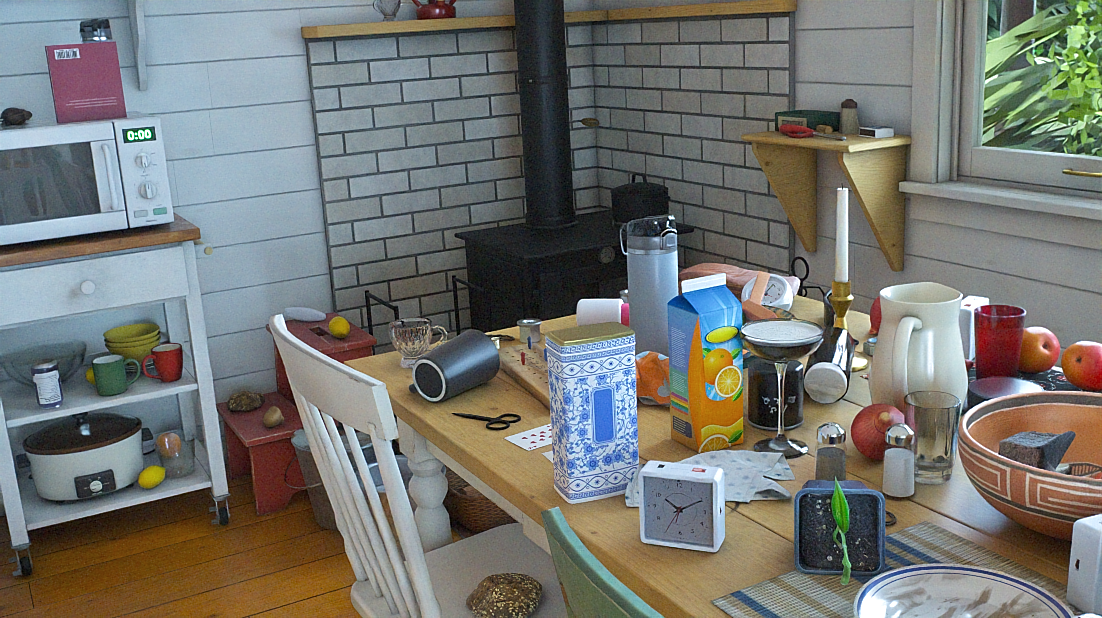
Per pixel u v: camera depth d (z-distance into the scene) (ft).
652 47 11.572
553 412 4.326
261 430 10.161
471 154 12.128
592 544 3.973
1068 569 3.591
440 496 6.263
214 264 11.065
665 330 5.674
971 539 3.831
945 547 3.774
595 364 4.190
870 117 9.148
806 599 3.496
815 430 4.899
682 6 10.893
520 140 12.390
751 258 10.725
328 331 10.676
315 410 5.094
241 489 10.823
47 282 8.848
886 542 3.834
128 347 9.986
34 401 9.431
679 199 11.617
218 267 11.090
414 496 6.259
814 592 3.535
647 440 4.897
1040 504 3.545
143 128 9.066
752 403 4.956
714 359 4.623
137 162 9.071
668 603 3.568
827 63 9.477
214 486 9.938
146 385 9.703
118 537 9.911
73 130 8.807
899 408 4.553
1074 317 7.760
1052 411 4.229
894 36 8.768
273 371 11.590
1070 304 7.771
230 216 11.047
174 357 9.681
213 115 10.771
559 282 10.335
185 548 9.626
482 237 11.029
